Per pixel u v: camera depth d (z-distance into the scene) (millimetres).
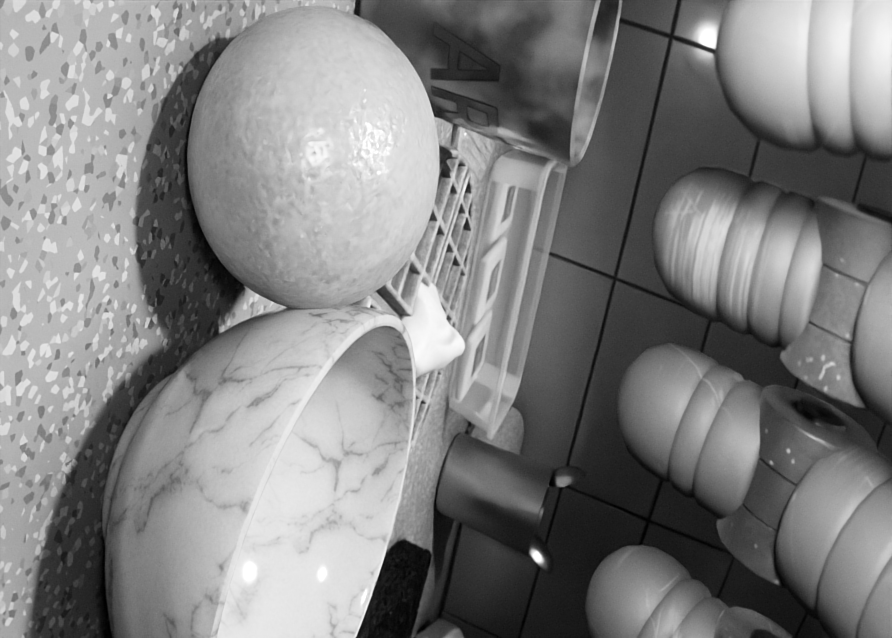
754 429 76
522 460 658
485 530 651
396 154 177
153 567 156
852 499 64
